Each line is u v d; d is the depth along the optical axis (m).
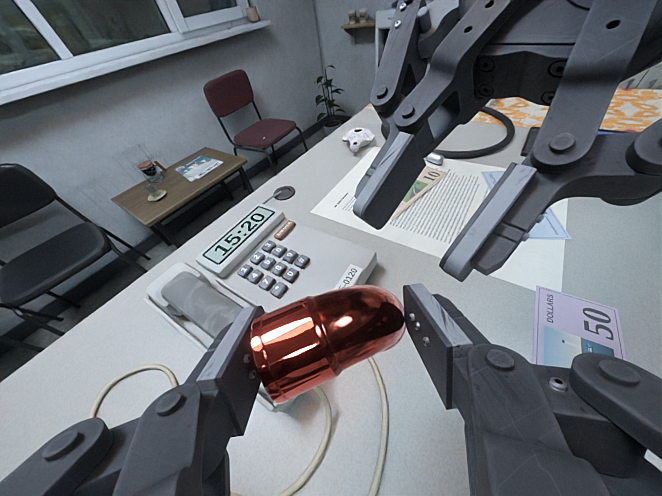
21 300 0.977
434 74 0.089
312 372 0.071
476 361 0.051
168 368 0.246
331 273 0.263
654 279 0.243
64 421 0.228
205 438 0.053
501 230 0.070
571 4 0.070
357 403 0.207
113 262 1.620
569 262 0.268
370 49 2.148
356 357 0.076
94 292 1.572
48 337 1.385
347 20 2.097
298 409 0.209
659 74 1.051
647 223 0.289
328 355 0.071
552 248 0.283
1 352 1.341
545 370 0.052
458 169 0.411
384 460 0.180
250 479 0.183
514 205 0.069
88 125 1.300
